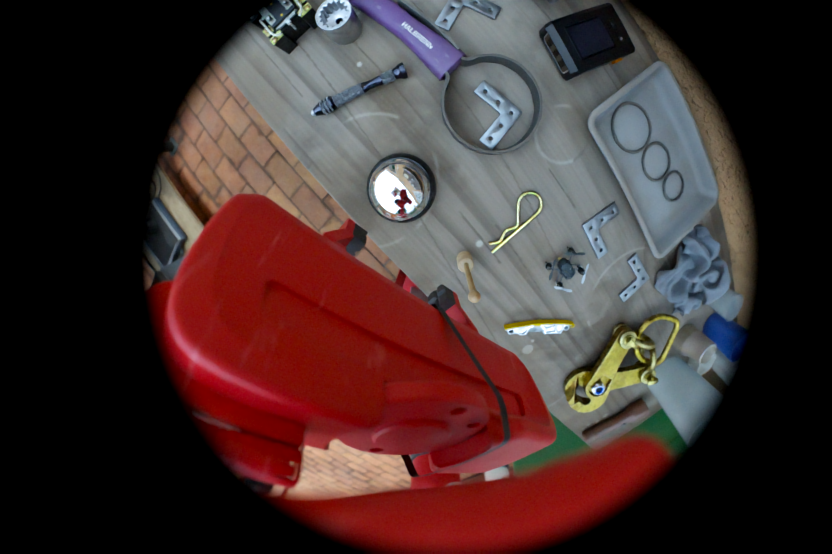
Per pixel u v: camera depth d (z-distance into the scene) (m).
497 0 0.247
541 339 0.405
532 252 0.356
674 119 0.289
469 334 0.151
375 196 0.285
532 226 0.344
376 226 0.336
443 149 0.309
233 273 0.062
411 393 0.078
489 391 0.129
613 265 0.368
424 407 0.080
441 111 0.294
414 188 0.282
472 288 0.265
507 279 0.367
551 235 0.349
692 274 0.348
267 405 0.054
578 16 0.224
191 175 1.051
